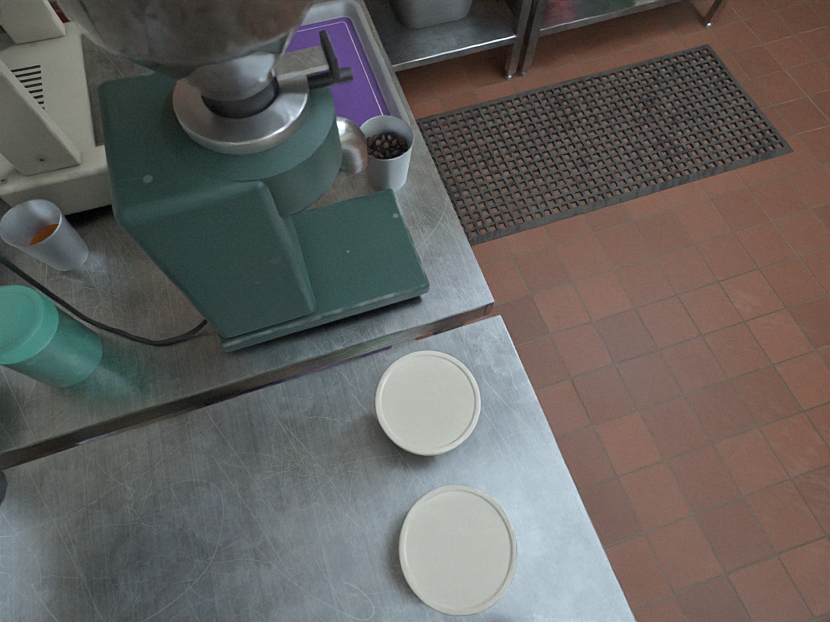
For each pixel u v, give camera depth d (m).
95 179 0.712
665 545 1.425
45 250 0.676
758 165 1.955
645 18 2.275
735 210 1.873
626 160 1.950
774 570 1.405
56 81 0.762
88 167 0.701
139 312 0.709
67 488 0.617
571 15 1.987
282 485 0.619
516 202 1.869
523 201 1.883
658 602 1.370
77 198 0.731
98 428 0.662
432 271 0.739
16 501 0.611
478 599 0.507
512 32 1.949
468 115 2.035
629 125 2.019
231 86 0.390
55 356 0.608
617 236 1.826
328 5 0.926
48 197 0.715
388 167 0.730
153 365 0.679
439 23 1.959
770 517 1.458
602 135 1.999
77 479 0.621
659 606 1.367
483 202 1.878
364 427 0.648
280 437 0.642
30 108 0.614
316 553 0.590
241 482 0.620
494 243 1.810
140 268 0.736
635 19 2.272
